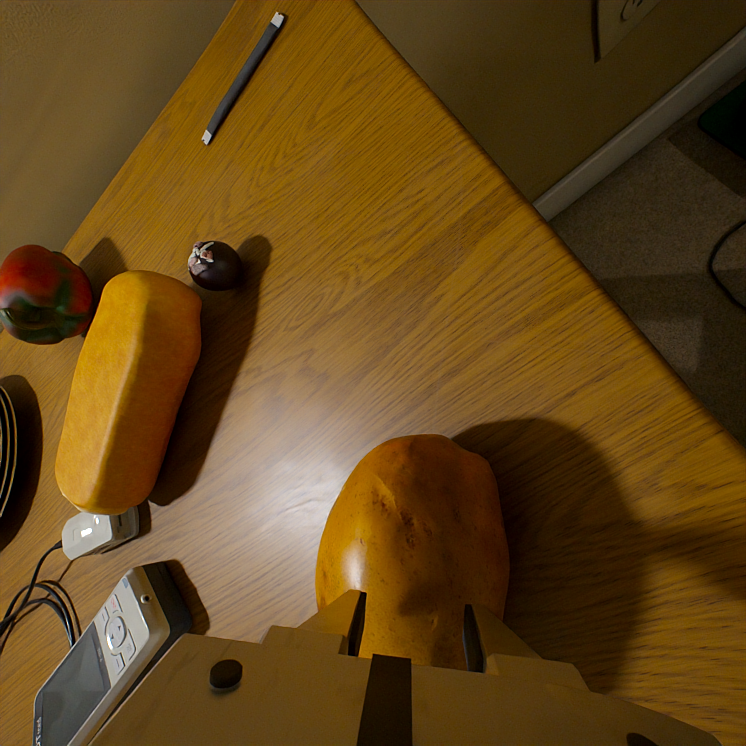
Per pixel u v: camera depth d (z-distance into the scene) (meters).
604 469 0.193
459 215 0.245
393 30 0.502
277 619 0.274
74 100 0.431
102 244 0.451
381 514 0.168
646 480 0.184
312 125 0.315
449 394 0.234
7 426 0.455
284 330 0.303
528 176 0.829
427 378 0.242
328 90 0.311
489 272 0.232
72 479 0.316
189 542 0.324
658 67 0.745
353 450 0.261
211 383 0.335
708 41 0.757
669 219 0.850
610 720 0.087
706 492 0.173
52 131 0.444
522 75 0.631
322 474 0.270
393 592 0.157
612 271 0.891
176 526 0.334
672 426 0.182
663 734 0.087
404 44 0.521
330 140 0.304
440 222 0.251
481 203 0.239
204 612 0.307
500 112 0.671
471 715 0.083
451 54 0.557
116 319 0.304
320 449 0.274
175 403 0.322
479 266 0.235
